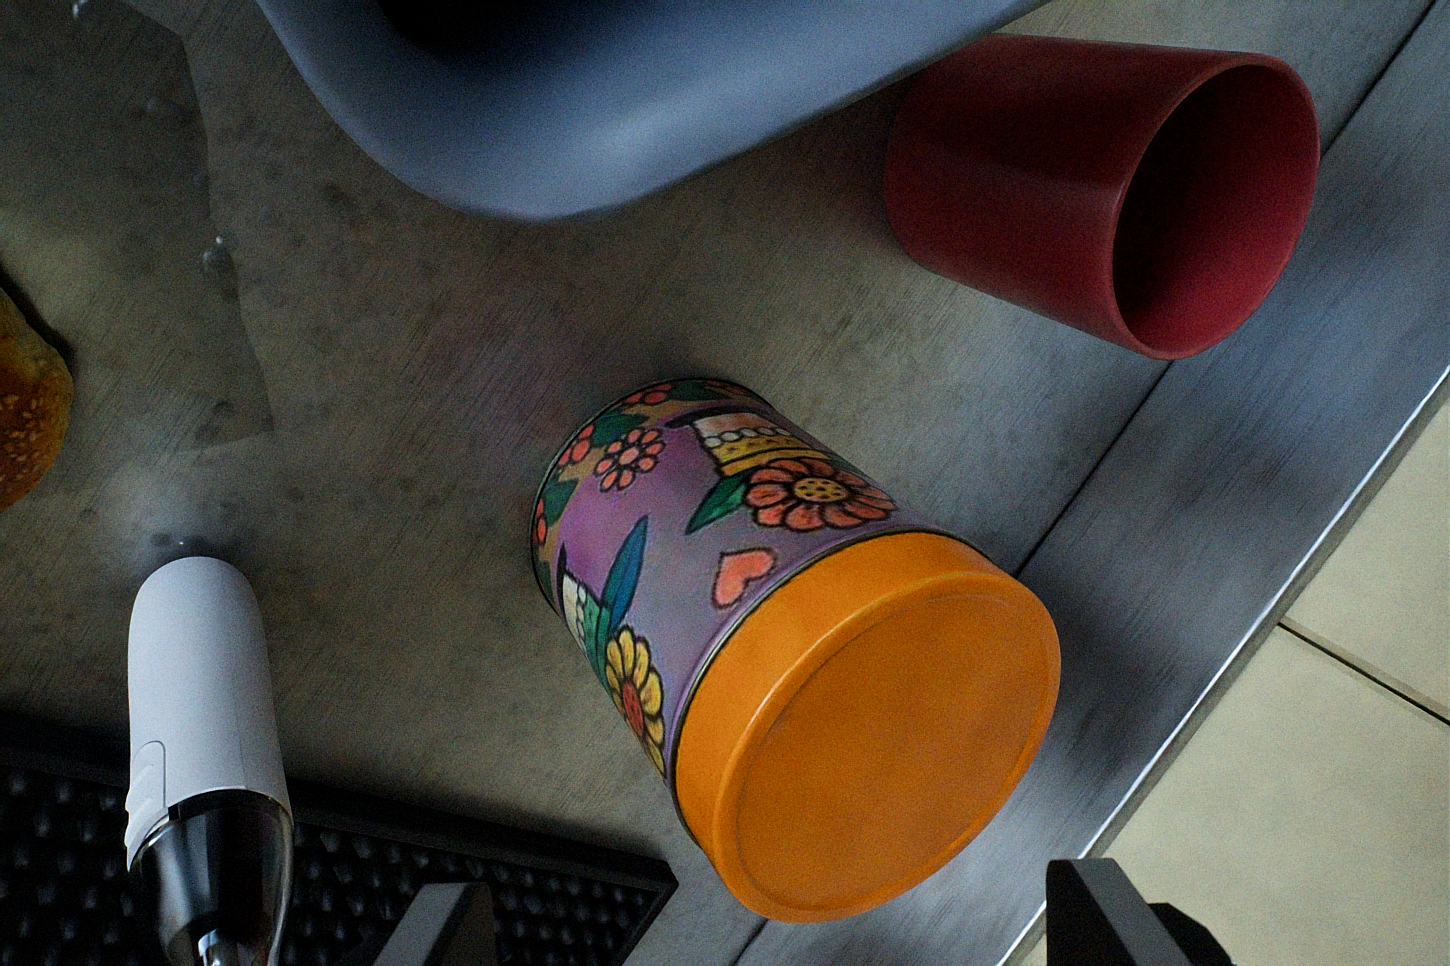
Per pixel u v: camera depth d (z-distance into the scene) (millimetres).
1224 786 362
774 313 323
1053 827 383
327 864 313
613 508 271
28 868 264
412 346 270
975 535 418
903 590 209
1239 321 284
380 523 287
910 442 377
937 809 250
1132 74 251
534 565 315
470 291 272
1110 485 428
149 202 227
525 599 322
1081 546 425
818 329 334
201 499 260
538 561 309
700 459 267
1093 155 247
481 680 326
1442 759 321
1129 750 375
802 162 305
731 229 302
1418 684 334
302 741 304
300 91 233
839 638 204
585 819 375
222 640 226
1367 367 374
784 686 202
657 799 390
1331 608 362
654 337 305
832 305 333
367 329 262
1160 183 318
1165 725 370
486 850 339
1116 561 411
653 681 235
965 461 396
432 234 261
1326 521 361
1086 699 395
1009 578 225
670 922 425
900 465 379
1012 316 375
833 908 244
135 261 230
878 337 348
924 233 313
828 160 309
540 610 326
